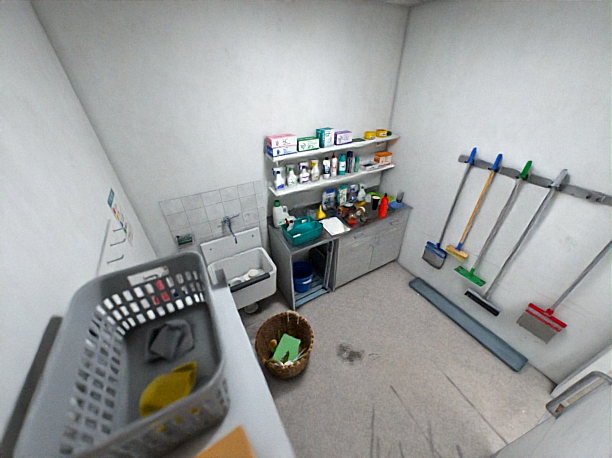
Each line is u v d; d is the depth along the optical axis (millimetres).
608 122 1333
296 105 1981
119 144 1519
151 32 1351
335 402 1839
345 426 1716
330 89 2066
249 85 1733
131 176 1635
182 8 1368
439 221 2435
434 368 2042
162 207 1825
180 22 1391
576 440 779
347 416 1765
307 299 2606
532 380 1960
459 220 2248
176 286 721
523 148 1686
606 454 594
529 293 1919
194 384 597
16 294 489
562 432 923
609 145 1353
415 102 2284
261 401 570
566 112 1459
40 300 548
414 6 2039
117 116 1450
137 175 1650
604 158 1383
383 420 1744
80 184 974
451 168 2170
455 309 2530
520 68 1579
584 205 1508
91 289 603
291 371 1838
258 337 1983
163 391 539
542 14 1427
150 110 1516
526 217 1789
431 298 2651
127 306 675
